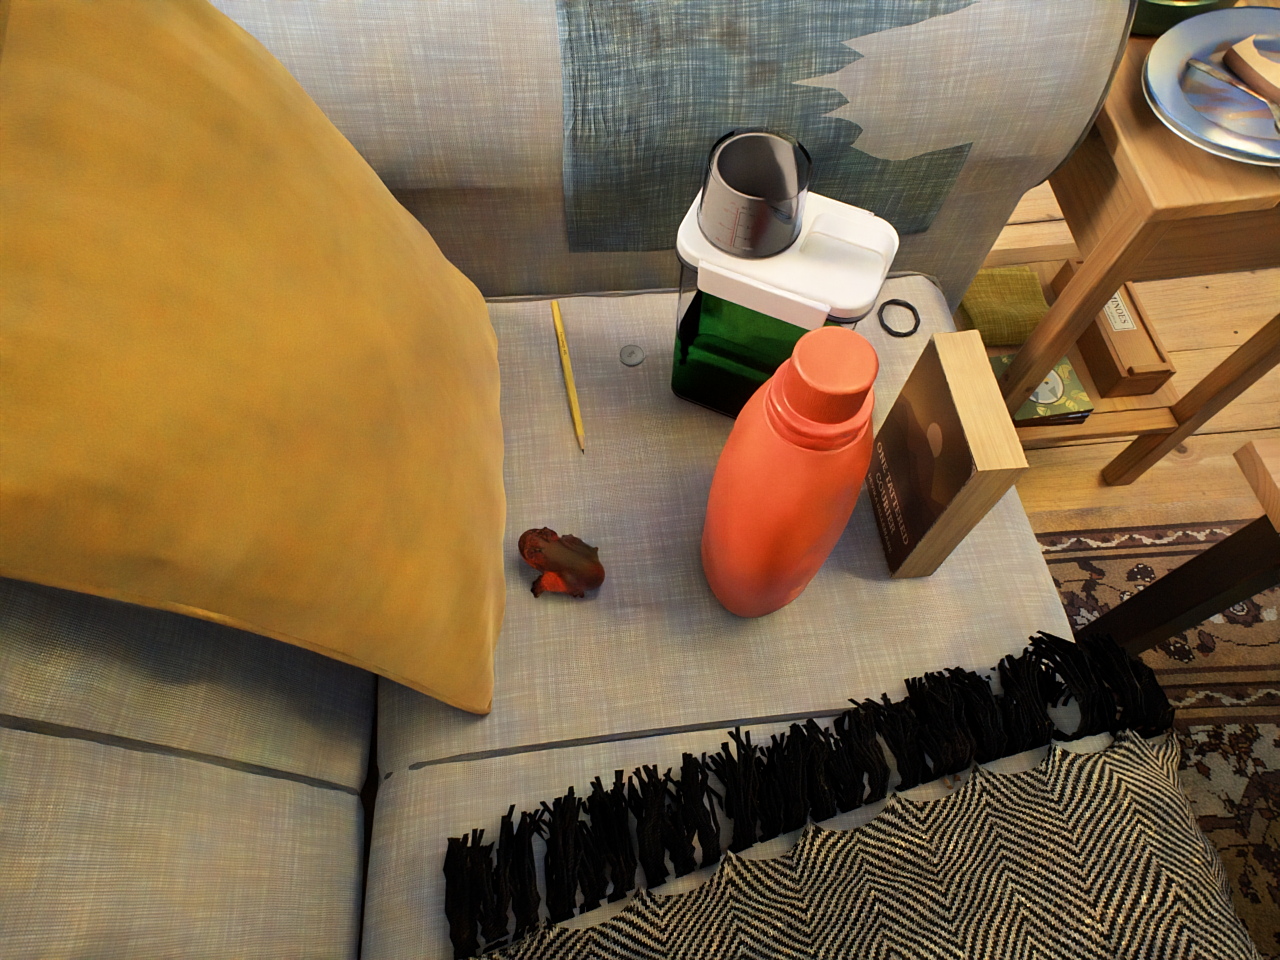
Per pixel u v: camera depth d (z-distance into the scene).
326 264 0.494
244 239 0.454
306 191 0.503
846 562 0.707
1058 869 0.592
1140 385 1.131
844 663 0.669
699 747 0.633
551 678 0.647
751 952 0.554
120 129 0.431
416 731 0.630
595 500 0.720
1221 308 1.443
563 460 0.737
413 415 0.530
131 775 0.468
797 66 0.704
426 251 0.624
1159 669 1.140
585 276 0.842
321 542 0.462
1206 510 1.256
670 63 0.690
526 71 0.680
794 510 0.513
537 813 0.574
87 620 0.456
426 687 0.571
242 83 0.499
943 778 0.633
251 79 0.508
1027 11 0.715
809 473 0.496
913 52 0.712
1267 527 0.838
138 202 0.422
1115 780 0.620
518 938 0.558
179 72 0.466
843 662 0.669
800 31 0.695
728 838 0.603
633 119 0.706
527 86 0.684
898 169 0.774
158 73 0.459
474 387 0.618
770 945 0.558
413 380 0.539
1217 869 0.624
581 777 0.618
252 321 0.439
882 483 0.704
